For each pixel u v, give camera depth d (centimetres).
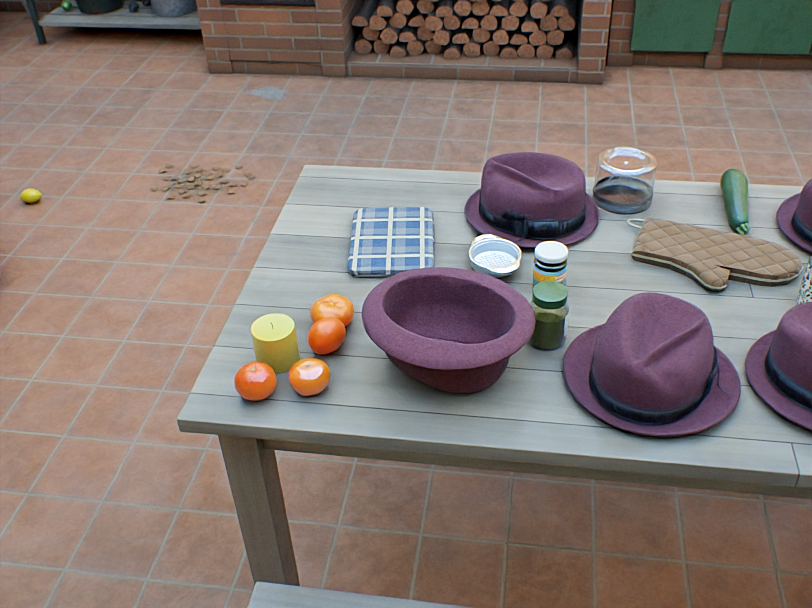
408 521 207.0
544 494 212.1
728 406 127.8
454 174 187.3
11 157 362.9
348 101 395.2
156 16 458.7
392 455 138.0
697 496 210.0
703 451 122.4
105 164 355.1
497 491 213.3
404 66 409.8
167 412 239.2
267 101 398.2
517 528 204.3
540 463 125.1
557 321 137.1
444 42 408.4
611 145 353.1
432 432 127.1
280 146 362.4
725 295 150.5
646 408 124.6
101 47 459.1
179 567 199.0
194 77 423.1
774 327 143.2
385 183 185.3
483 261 160.8
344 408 131.7
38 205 330.8
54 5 503.1
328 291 155.4
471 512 208.5
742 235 161.4
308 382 130.9
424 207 173.6
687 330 127.1
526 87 400.5
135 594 193.7
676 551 197.7
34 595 194.4
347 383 136.1
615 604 187.6
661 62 413.5
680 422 126.6
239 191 333.9
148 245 306.1
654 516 205.7
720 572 193.0
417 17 407.9
